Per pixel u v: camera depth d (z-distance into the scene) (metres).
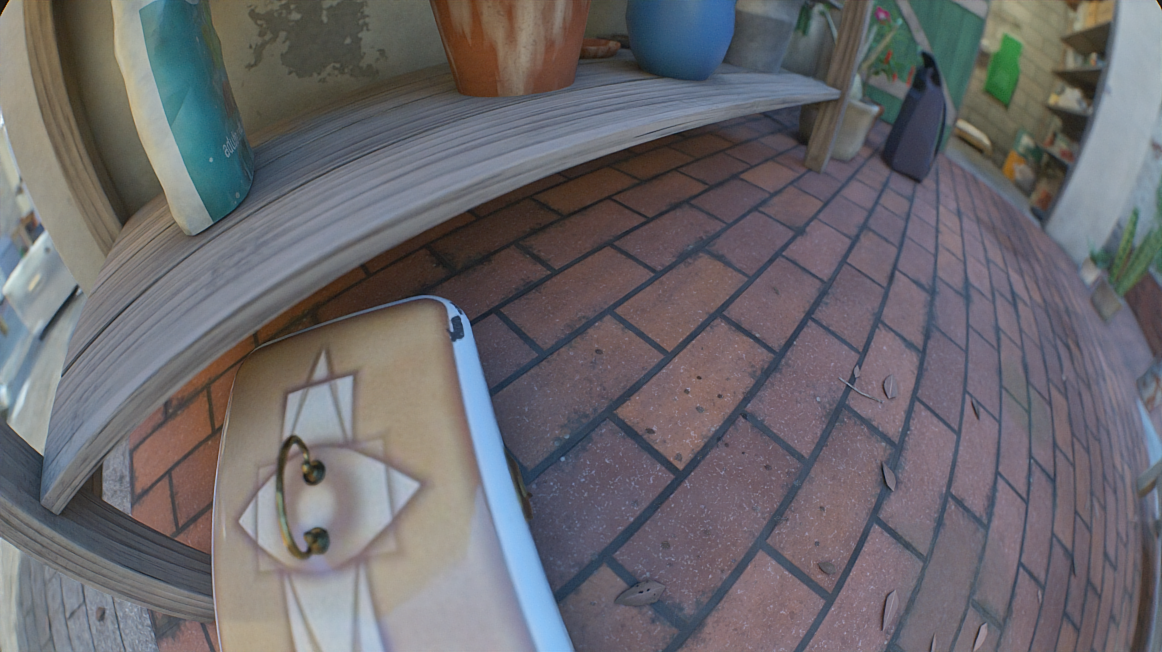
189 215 0.184
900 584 0.245
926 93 0.737
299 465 0.196
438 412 0.235
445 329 0.288
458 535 0.185
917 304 0.519
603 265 0.540
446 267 0.534
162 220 0.239
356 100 0.420
